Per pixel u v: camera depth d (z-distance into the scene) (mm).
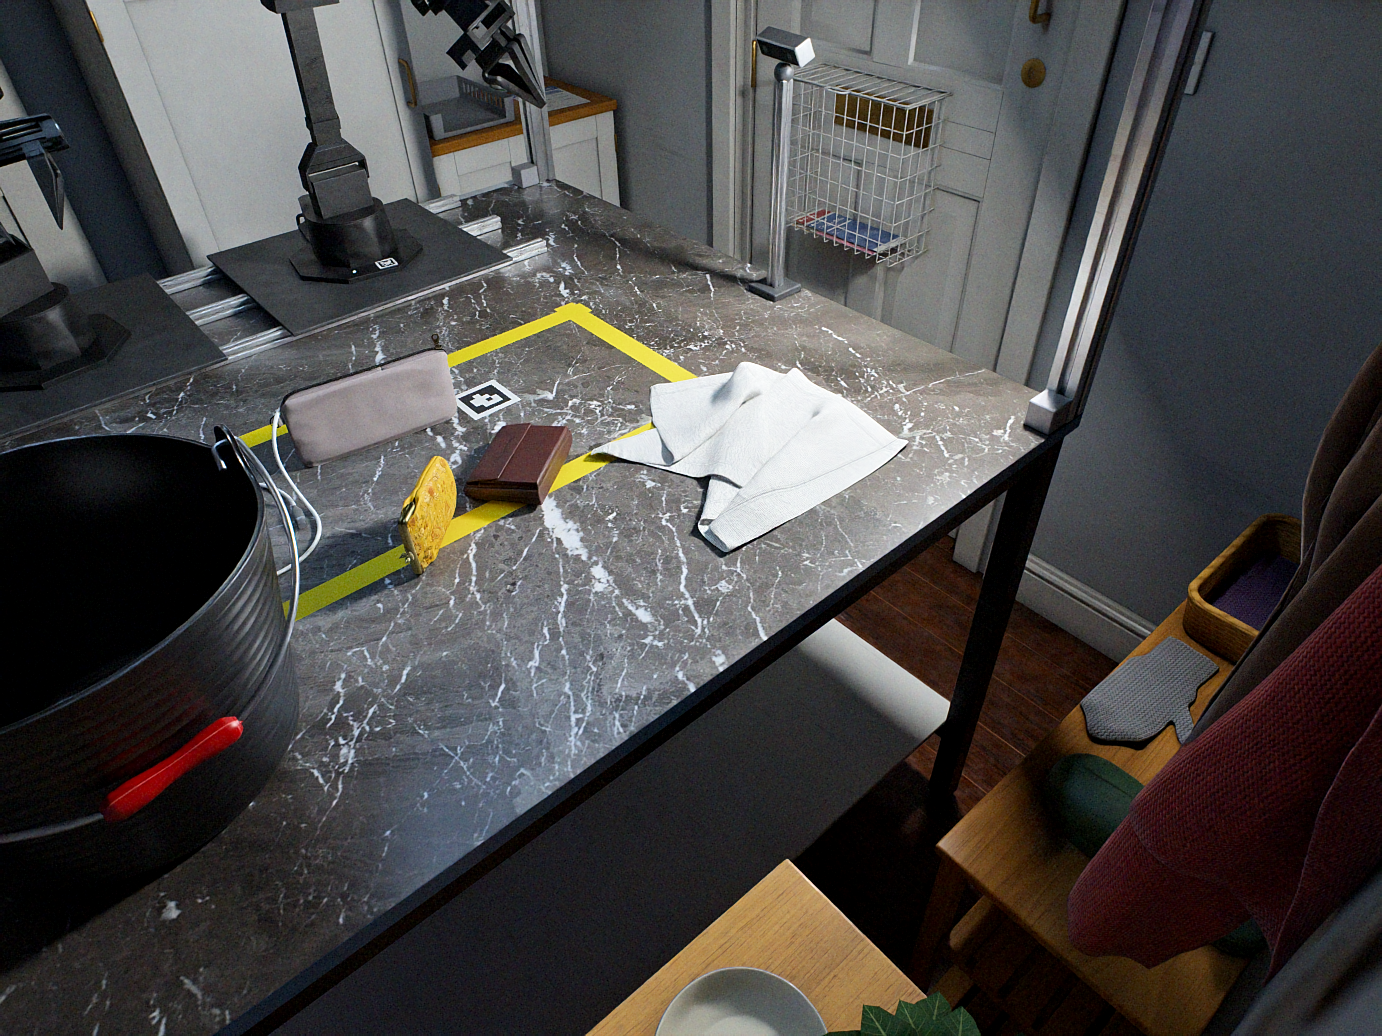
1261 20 1263
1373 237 1273
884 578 996
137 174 1944
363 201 1447
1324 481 773
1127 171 936
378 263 1455
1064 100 1506
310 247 1513
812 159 2072
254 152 1891
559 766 752
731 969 697
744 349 1282
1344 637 502
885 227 1987
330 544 977
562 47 2552
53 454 746
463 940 1289
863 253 2066
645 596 904
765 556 945
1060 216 1602
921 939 1259
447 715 795
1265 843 596
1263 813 578
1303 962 827
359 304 1364
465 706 802
